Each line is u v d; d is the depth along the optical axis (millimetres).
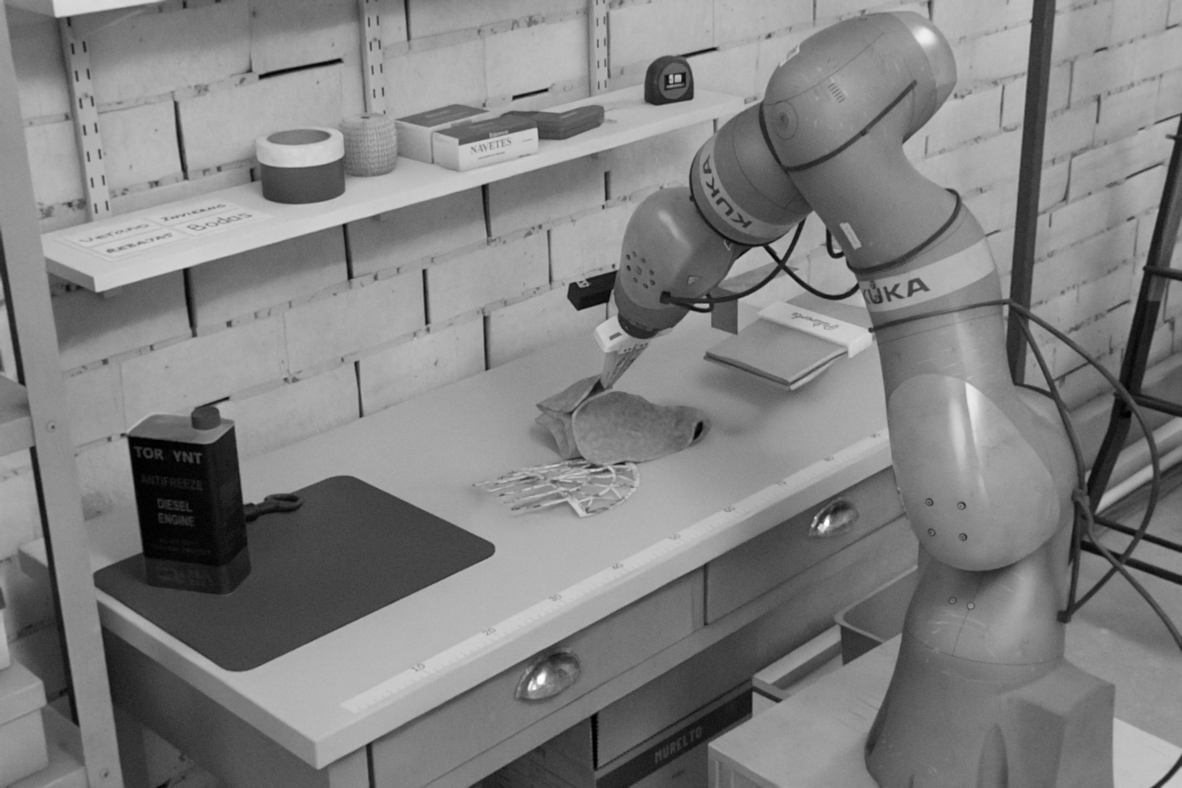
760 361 2399
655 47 2746
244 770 1945
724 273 2057
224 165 2232
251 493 2220
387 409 2461
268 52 2236
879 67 1669
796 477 2227
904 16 1721
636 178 2794
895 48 1684
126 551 2083
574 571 2010
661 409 2374
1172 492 4127
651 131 2491
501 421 2413
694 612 2188
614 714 2431
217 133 2211
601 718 2413
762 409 2432
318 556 2052
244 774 1948
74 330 2138
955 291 1707
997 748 1827
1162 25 3896
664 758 2555
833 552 2373
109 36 2071
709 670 2564
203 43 2163
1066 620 1821
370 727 1756
